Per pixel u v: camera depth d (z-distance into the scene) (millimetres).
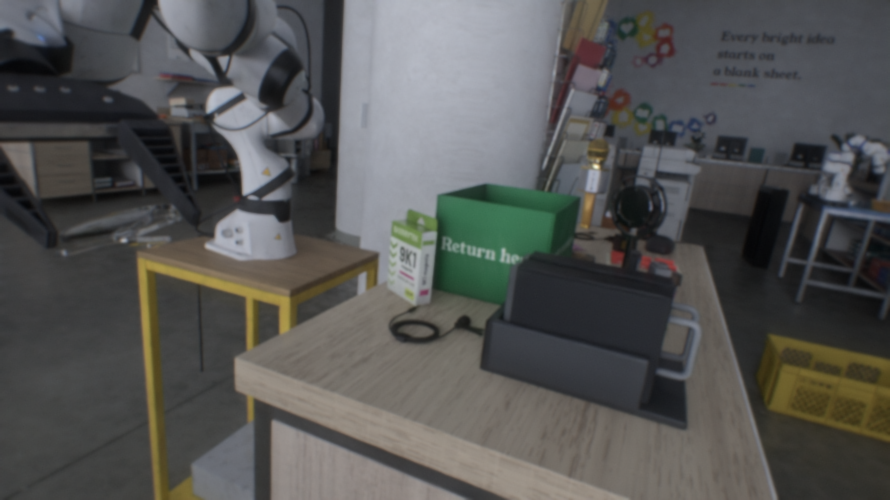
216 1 600
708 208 8394
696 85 11070
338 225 4673
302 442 528
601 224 5953
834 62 9988
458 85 1960
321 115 1171
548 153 2152
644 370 472
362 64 4131
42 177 4749
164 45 6302
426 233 685
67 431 1788
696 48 10926
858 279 5086
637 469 408
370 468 495
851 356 2524
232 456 1385
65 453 1682
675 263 1093
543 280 510
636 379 477
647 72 11420
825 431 2250
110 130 356
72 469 1615
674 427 472
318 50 8954
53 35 374
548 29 2011
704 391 546
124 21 451
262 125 1118
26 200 267
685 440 454
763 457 441
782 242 6704
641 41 11342
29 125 316
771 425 2259
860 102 9946
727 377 584
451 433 432
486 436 433
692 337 475
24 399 1943
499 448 418
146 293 1178
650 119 11593
